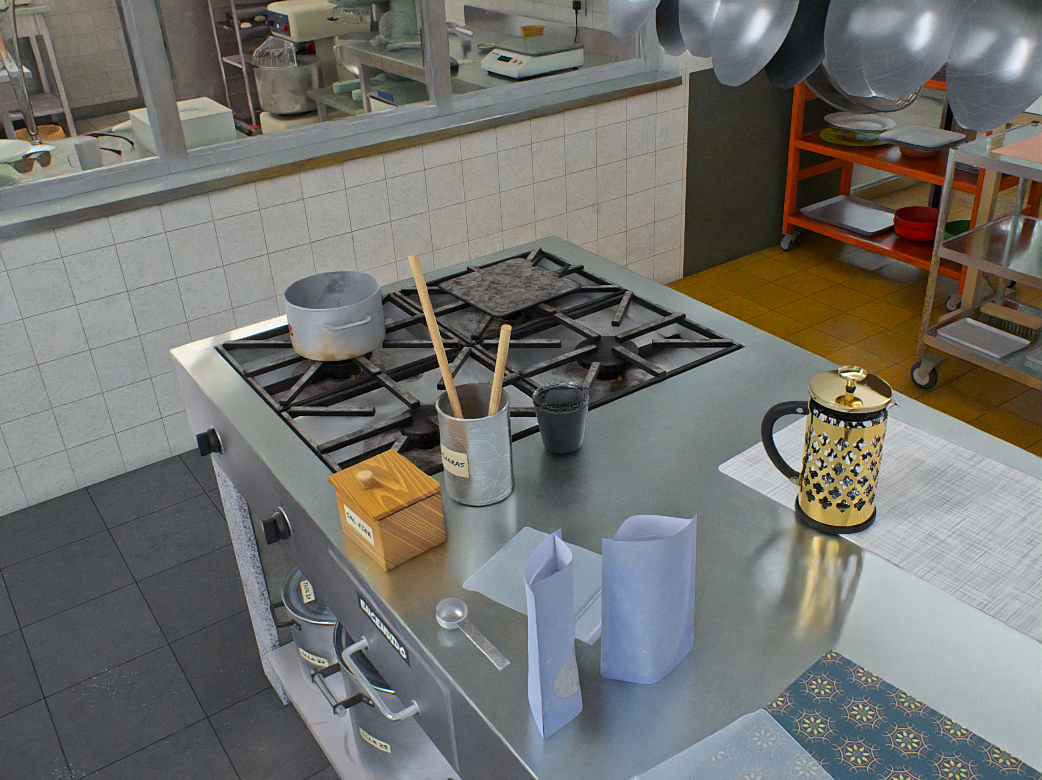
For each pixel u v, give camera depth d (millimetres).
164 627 2577
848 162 4548
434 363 1845
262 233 3176
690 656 1168
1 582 2771
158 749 2229
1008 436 3148
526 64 3929
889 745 1040
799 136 4292
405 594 1289
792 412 1335
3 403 2923
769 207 4508
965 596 1230
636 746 1059
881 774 1009
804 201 4630
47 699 2378
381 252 3451
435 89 3478
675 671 1149
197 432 1991
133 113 3362
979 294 4063
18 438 2987
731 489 1453
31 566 2827
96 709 2342
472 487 1430
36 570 2810
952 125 4208
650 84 3817
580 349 1839
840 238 4241
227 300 3196
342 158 3213
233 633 2544
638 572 1067
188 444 3315
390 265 3492
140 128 3331
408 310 2058
